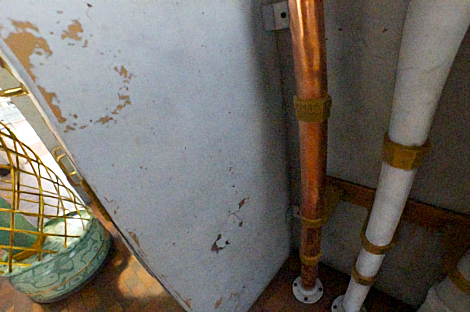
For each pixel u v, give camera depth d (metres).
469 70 0.253
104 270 0.851
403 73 0.207
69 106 0.192
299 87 0.303
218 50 0.316
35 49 0.162
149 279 0.786
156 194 0.296
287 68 0.441
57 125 0.188
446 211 0.349
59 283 0.720
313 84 0.288
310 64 0.273
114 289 0.765
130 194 0.266
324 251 0.676
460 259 0.286
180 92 0.287
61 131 0.191
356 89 0.368
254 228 0.521
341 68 0.366
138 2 0.213
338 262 0.656
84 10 0.179
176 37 0.260
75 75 0.189
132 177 0.263
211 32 0.297
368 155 0.417
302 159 0.372
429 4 0.167
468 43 0.243
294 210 0.664
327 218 0.435
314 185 0.383
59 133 0.191
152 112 0.264
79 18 0.178
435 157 0.328
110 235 0.990
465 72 0.256
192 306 0.414
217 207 0.400
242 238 0.491
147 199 0.287
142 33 0.226
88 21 0.184
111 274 0.828
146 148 0.270
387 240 0.333
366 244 0.362
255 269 0.586
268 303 0.638
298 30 0.256
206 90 0.319
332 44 0.353
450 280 0.297
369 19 0.295
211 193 0.380
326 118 0.316
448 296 0.304
